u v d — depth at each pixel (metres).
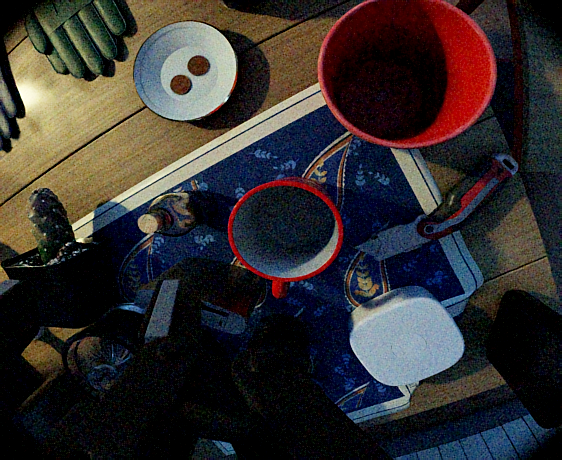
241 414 0.056
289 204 0.296
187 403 0.057
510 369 0.260
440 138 0.181
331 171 0.287
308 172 0.290
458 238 0.290
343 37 0.186
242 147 0.290
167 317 0.076
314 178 0.290
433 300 0.273
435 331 0.278
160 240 0.325
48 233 0.277
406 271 0.304
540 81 0.337
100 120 0.299
